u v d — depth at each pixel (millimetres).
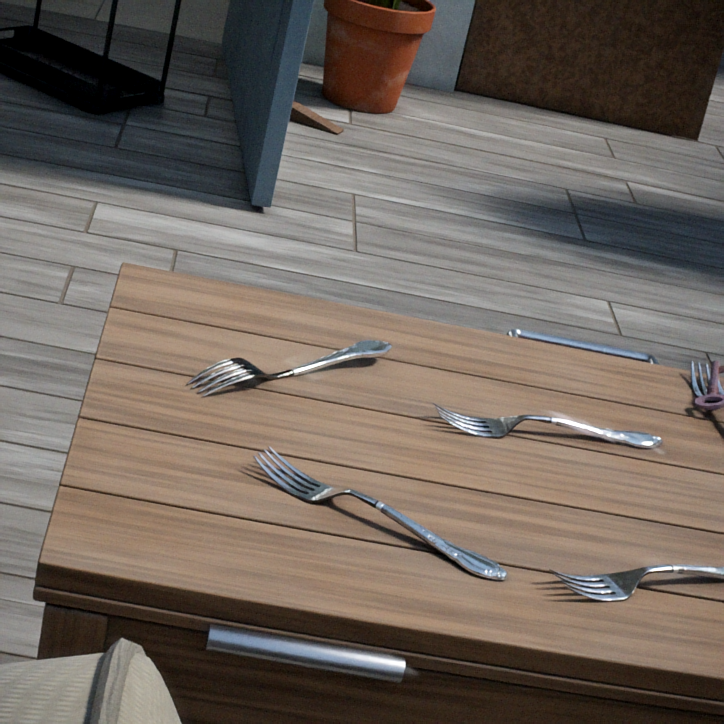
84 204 3016
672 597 1181
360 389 1374
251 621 1077
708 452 1405
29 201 2976
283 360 1392
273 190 3142
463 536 1197
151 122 3496
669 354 2964
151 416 1259
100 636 1078
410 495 1234
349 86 3838
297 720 1112
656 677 1099
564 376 1481
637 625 1138
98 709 455
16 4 4094
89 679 475
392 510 1180
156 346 1365
